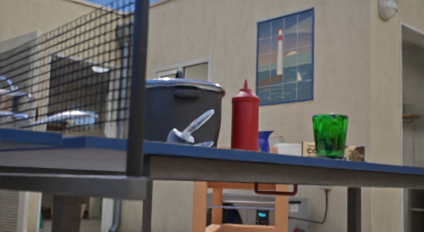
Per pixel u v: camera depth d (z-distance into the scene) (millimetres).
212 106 1383
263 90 4863
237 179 893
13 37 5706
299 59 4594
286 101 4641
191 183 5476
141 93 563
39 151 806
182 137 1112
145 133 1365
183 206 5530
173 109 1336
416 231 6051
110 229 6204
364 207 4002
